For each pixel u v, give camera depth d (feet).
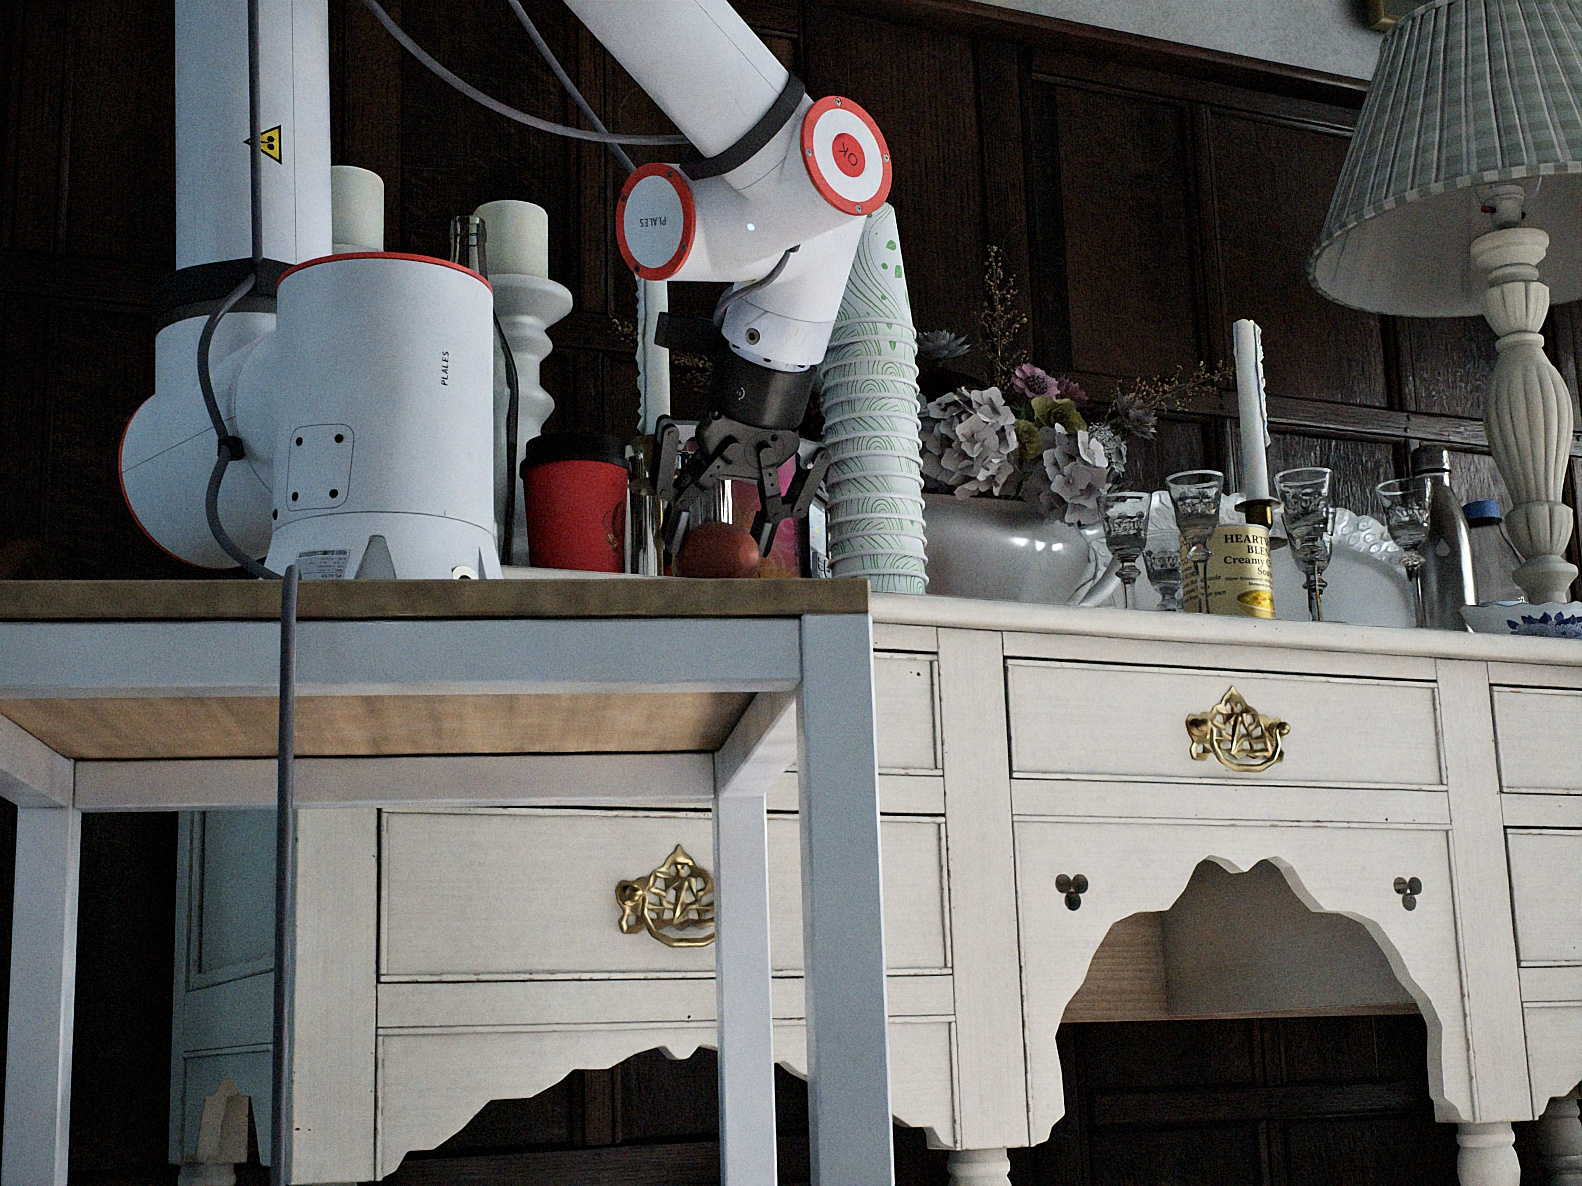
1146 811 5.652
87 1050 6.163
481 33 7.368
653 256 4.807
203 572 6.597
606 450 5.395
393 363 3.645
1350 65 9.127
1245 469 6.875
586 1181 6.658
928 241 7.937
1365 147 7.750
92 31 6.793
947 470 6.409
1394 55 7.879
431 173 7.183
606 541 5.352
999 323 7.973
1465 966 5.988
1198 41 8.798
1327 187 8.843
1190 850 5.690
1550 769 6.270
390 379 3.638
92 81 6.760
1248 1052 7.814
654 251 4.803
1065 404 6.747
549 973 4.878
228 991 5.330
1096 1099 7.470
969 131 8.121
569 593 3.050
